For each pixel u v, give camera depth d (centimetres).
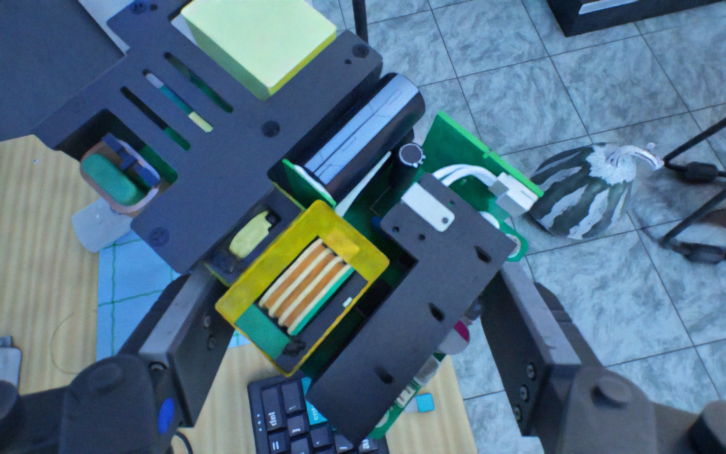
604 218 99.2
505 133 130.5
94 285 44.6
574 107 131.8
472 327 110.2
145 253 45.3
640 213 117.6
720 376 101.3
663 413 6.9
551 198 103.0
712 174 114.8
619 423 6.2
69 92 71.6
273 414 35.8
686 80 131.9
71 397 6.4
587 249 115.2
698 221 115.4
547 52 140.3
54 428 6.4
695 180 119.7
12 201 49.3
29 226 47.9
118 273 44.8
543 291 9.9
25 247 47.0
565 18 139.2
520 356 8.5
